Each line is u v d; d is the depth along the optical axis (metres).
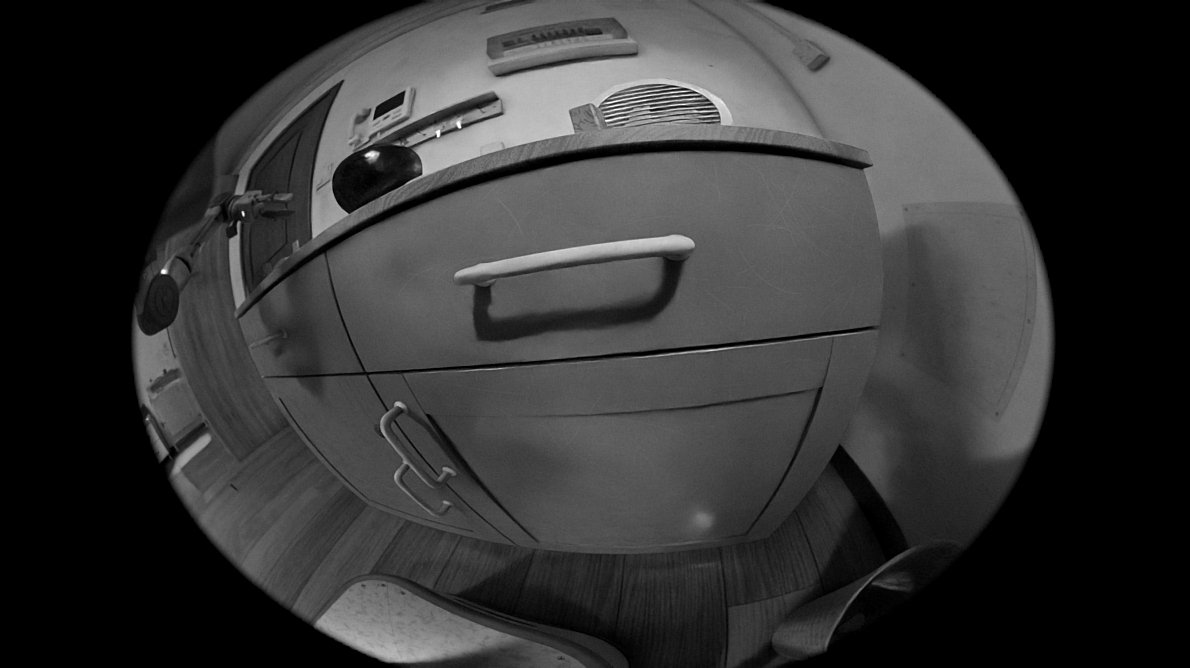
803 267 0.156
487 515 0.343
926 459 0.199
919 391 0.268
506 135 0.404
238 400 0.695
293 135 0.322
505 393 0.225
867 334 0.167
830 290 0.159
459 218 0.169
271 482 0.486
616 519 0.311
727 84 0.283
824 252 0.149
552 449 0.255
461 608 0.141
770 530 0.312
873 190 0.271
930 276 0.218
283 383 0.300
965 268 0.130
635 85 0.197
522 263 0.136
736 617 0.163
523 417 0.241
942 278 0.190
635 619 0.217
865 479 0.361
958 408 0.157
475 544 0.455
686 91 0.186
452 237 0.175
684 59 0.254
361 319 0.214
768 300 0.170
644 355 0.200
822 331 0.173
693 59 0.249
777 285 0.165
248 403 0.772
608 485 0.273
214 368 0.543
